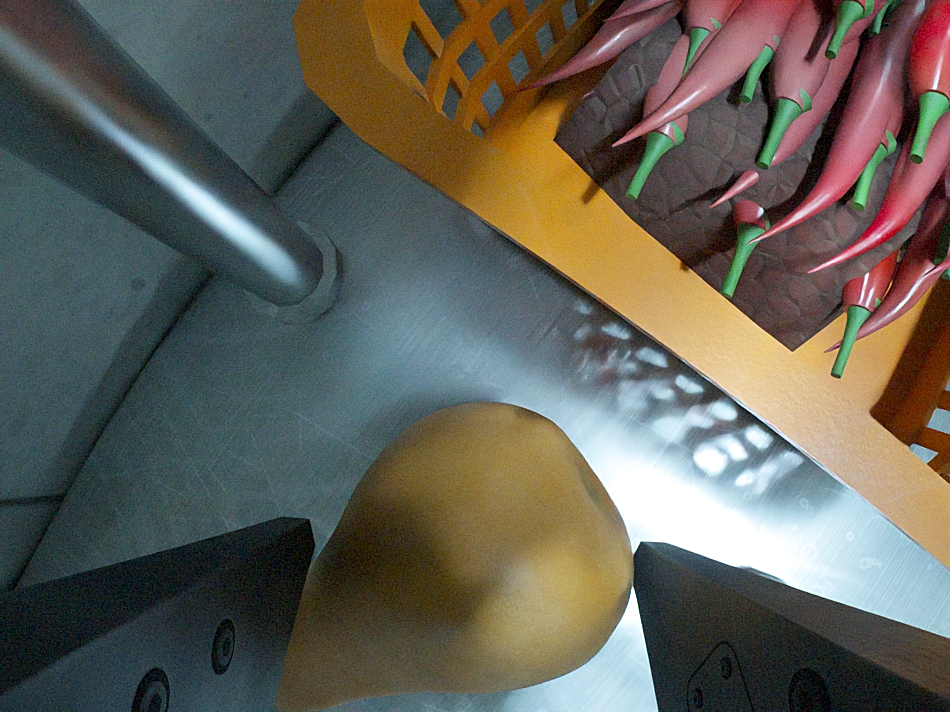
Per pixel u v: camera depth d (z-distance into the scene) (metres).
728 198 0.126
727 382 0.074
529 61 0.158
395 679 0.104
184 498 0.162
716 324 0.075
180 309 0.179
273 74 0.145
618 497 0.154
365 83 0.085
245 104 0.144
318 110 0.174
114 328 0.153
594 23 0.167
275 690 0.088
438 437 0.106
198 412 0.166
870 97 0.113
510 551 0.091
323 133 0.185
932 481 0.069
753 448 0.153
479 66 0.178
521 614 0.088
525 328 0.163
